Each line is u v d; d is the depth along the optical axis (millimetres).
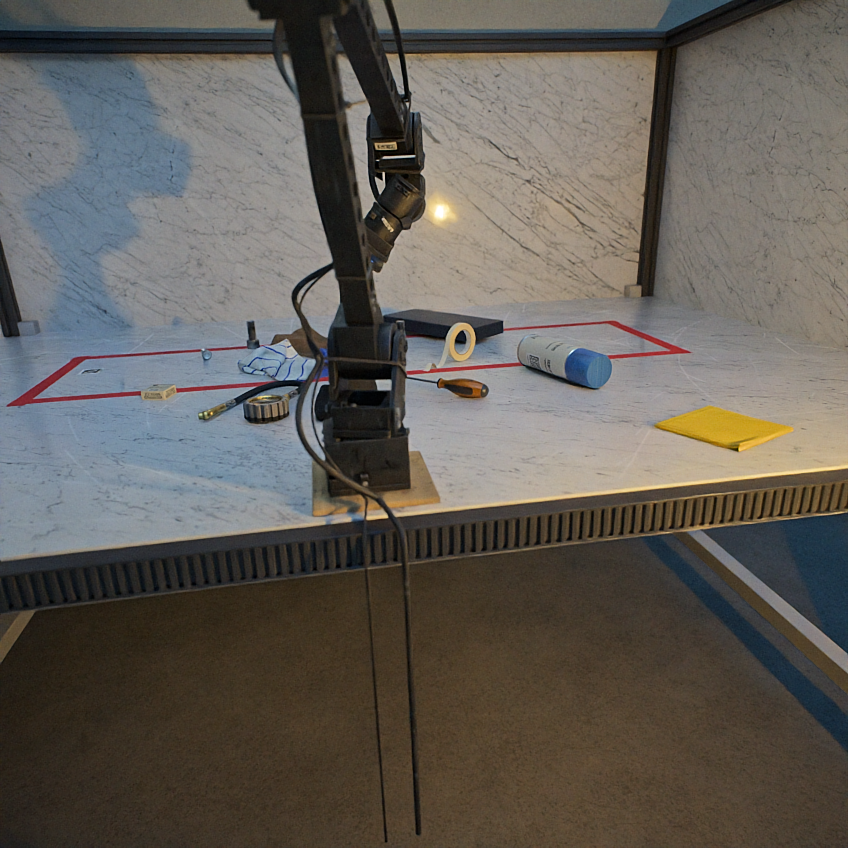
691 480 765
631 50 1790
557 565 2112
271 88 1689
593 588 1985
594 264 1994
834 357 1260
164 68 1636
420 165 944
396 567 2134
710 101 1660
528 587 2001
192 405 1114
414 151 937
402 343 742
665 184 1897
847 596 1910
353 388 999
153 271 1792
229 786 1366
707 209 1709
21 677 1707
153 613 1946
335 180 597
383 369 737
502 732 1473
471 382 1082
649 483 761
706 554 1759
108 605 1993
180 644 1805
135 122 1665
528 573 2074
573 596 1950
